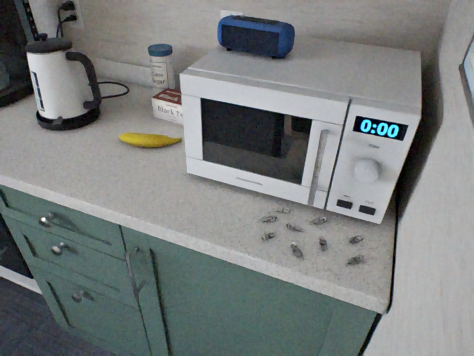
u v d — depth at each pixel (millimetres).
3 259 1304
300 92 641
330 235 719
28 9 1139
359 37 941
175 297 932
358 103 607
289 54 792
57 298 1268
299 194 759
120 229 840
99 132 1031
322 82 671
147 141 946
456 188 425
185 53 1171
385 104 605
